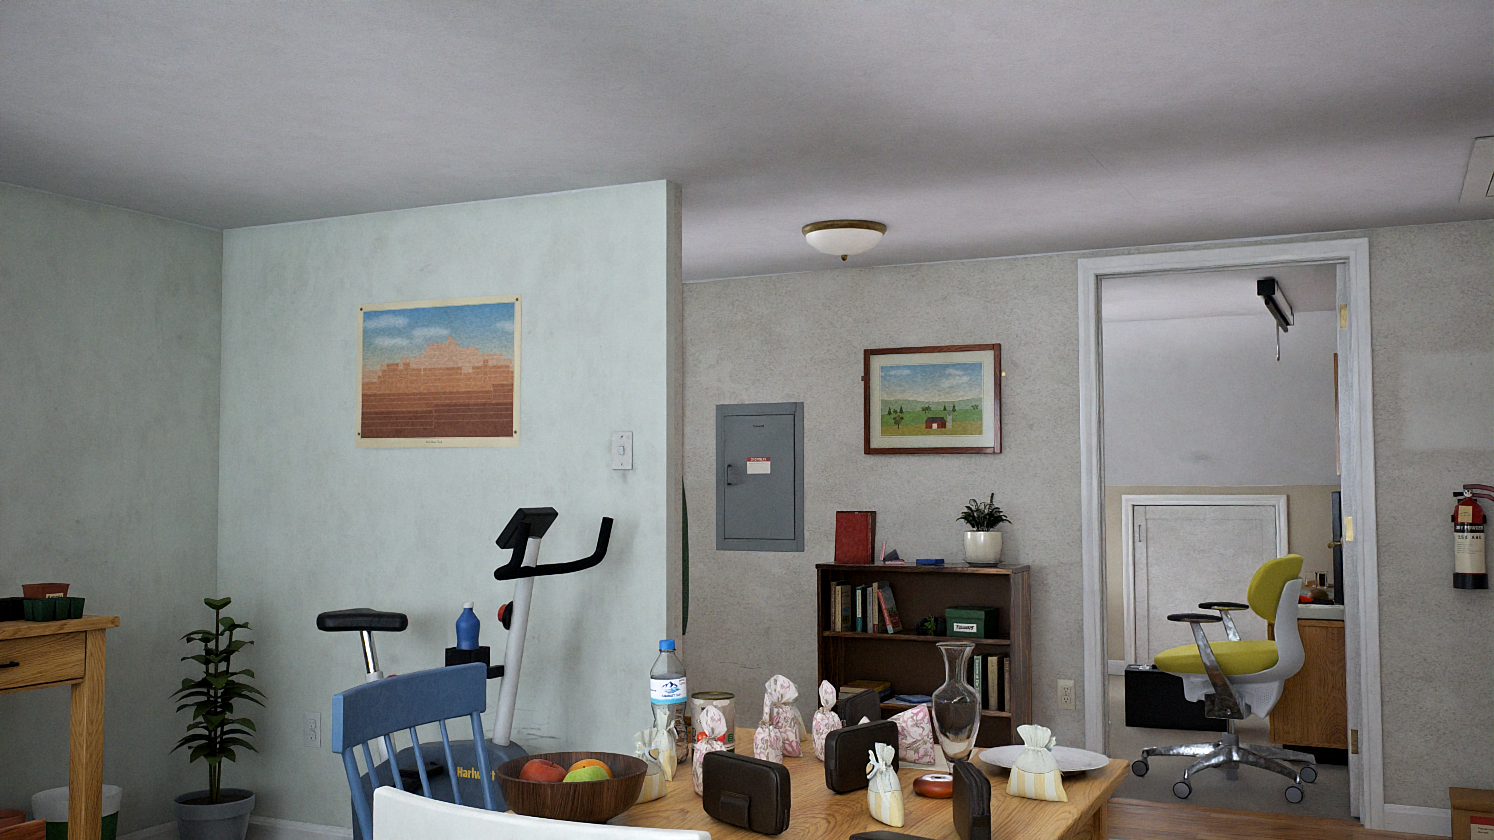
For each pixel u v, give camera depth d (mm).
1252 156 3788
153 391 4533
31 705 4099
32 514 4118
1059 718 5256
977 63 2944
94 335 4331
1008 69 2987
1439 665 4704
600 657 4073
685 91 3147
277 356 4685
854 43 2808
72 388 4254
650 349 4048
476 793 3789
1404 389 4791
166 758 4544
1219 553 8417
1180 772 5701
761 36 2763
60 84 3078
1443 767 4684
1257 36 2771
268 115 3340
